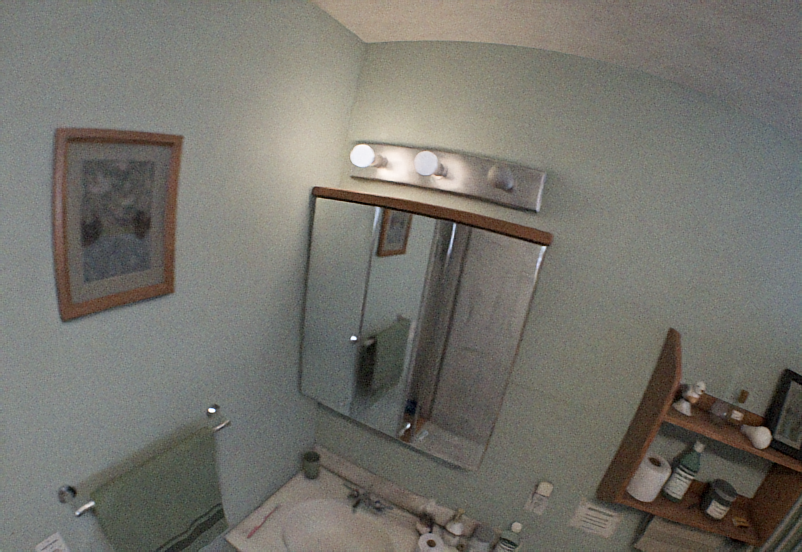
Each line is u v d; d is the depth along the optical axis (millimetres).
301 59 713
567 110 760
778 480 693
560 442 1033
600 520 1046
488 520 1226
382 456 1332
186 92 492
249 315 905
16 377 343
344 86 904
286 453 1274
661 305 809
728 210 660
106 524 493
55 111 279
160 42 386
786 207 574
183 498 712
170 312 658
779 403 647
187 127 533
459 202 952
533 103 788
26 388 364
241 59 564
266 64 629
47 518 412
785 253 609
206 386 820
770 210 601
